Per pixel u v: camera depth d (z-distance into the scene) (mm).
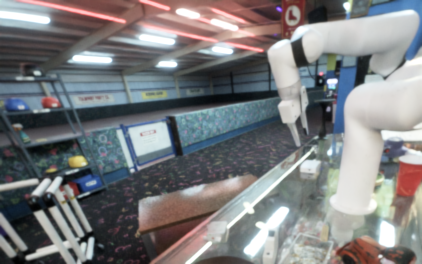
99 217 2747
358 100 485
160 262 488
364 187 564
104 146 3623
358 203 588
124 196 3286
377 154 524
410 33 571
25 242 2357
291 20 6893
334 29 626
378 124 467
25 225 2700
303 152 1196
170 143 5014
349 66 5046
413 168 611
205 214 1740
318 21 6114
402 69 492
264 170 3842
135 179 3942
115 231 2424
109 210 2902
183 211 1785
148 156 4584
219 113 6010
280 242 2045
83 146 3361
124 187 3625
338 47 645
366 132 516
